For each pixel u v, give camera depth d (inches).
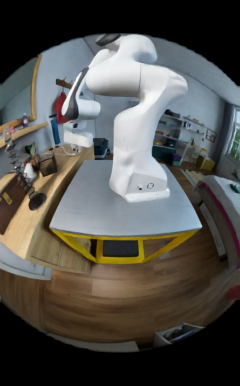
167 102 5.38
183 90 3.92
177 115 66.15
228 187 34.08
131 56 2.29
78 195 11.78
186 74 29.52
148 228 8.87
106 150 49.98
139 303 19.24
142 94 5.53
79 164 21.06
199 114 64.19
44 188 12.21
